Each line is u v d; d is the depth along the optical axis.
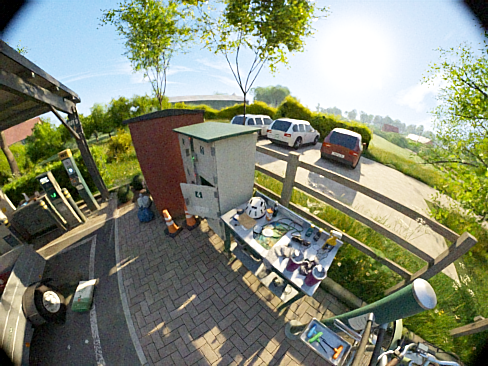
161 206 1.967
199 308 1.136
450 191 3.384
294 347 0.797
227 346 0.827
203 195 1.246
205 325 0.988
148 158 1.539
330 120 8.921
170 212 2.133
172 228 1.965
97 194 2.599
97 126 7.030
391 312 0.220
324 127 9.357
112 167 4.114
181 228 2.093
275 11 0.984
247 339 0.893
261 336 0.918
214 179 1.113
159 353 0.661
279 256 0.907
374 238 1.569
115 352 0.517
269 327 0.994
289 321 1.029
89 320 0.656
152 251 1.679
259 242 1.013
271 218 1.247
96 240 1.606
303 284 0.717
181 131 1.243
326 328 0.484
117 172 3.751
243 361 0.709
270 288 1.155
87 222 1.892
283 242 1.014
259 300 1.253
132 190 3.013
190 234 2.032
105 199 2.546
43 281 0.526
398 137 26.389
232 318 1.075
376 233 1.697
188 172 1.673
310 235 1.034
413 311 0.158
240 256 1.476
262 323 1.033
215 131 1.083
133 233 1.897
